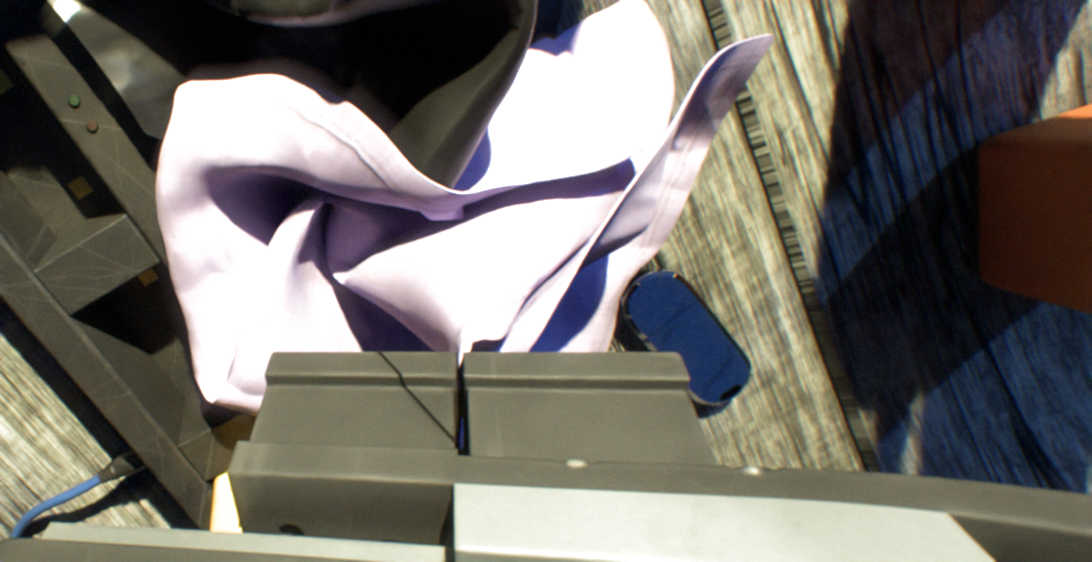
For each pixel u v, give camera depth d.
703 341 0.275
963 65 0.245
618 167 0.208
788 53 0.241
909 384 0.295
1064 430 0.303
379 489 0.078
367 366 0.095
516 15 0.159
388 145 0.179
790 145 0.254
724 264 0.272
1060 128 0.243
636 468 0.073
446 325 0.177
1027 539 0.065
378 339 0.251
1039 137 0.243
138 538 0.082
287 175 0.195
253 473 0.080
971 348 0.288
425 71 0.183
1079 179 0.235
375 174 0.184
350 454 0.080
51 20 0.196
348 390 0.095
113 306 0.266
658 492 0.070
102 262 0.225
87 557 0.074
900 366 0.292
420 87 0.183
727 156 0.255
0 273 0.226
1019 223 0.252
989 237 0.262
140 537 0.082
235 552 0.072
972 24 0.240
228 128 0.188
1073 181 0.236
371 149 0.182
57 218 0.252
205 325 0.225
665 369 0.086
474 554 0.068
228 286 0.219
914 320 0.283
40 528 0.319
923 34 0.241
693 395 0.285
